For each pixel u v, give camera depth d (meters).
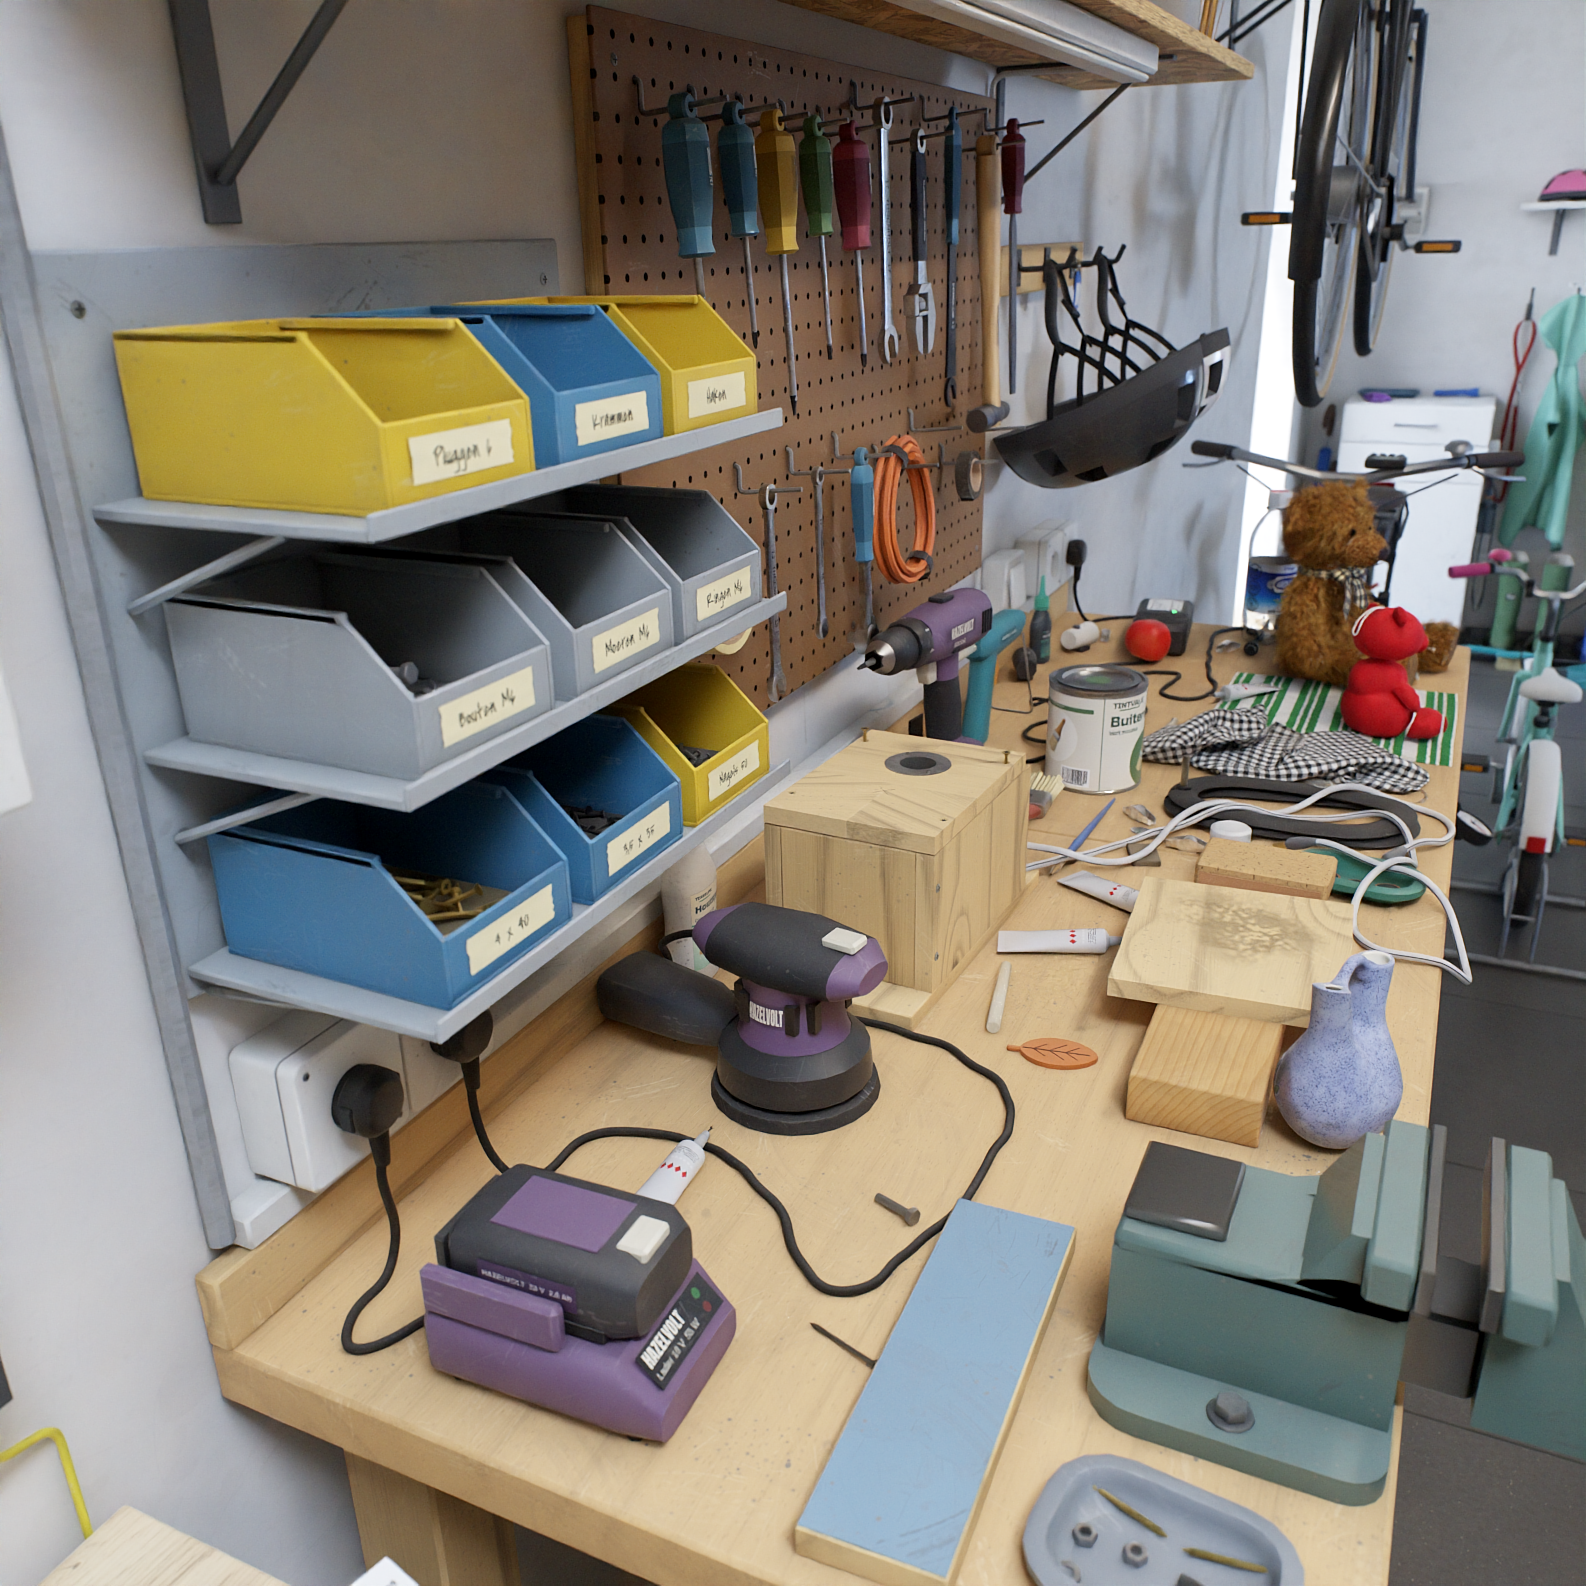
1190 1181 0.750
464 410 0.625
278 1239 0.809
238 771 0.660
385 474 0.586
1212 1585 0.636
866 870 1.102
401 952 0.682
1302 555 1.866
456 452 0.623
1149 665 1.981
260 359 0.593
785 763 0.978
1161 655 1.962
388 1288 0.834
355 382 0.704
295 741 0.665
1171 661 1.997
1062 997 1.131
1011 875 1.247
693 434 0.797
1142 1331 0.742
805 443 1.289
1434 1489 1.751
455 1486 0.735
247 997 0.729
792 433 1.261
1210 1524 0.657
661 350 0.889
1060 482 1.794
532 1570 1.180
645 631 0.793
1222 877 1.209
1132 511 2.721
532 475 0.665
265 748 0.677
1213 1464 0.702
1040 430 1.745
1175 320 2.828
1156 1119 0.963
